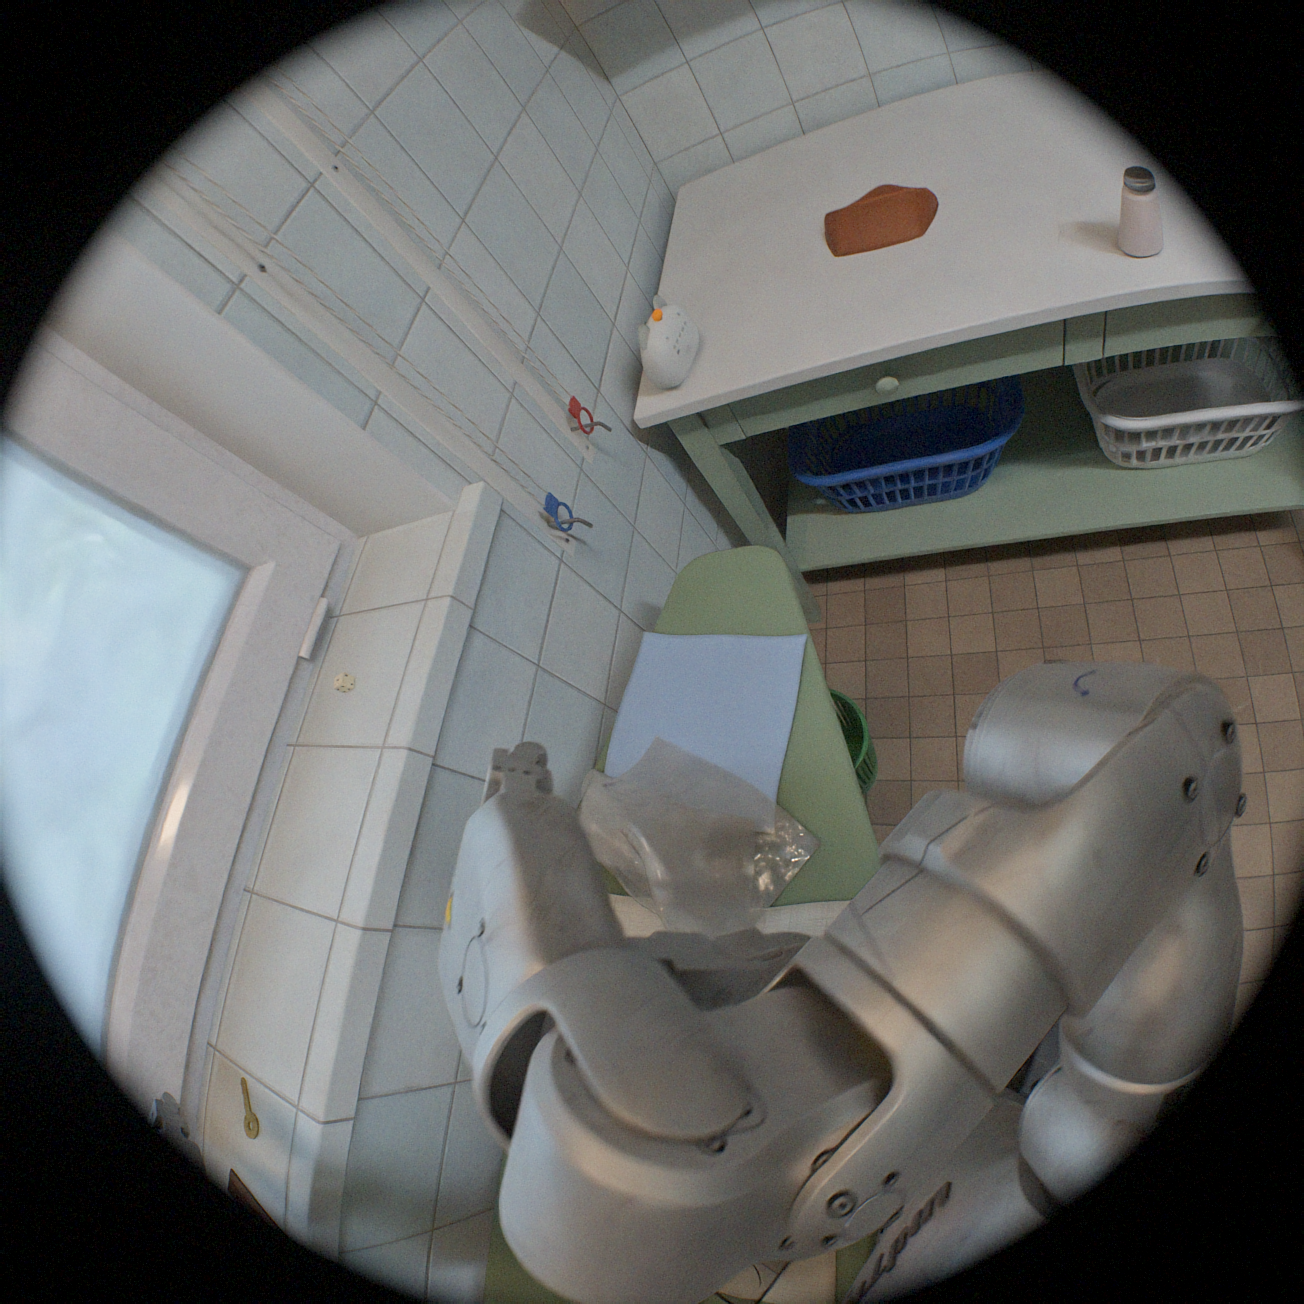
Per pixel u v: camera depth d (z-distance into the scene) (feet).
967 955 0.426
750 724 1.954
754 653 2.050
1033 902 0.416
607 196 3.267
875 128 3.194
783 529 5.702
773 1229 0.375
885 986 0.459
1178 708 0.474
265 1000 1.608
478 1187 1.872
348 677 1.971
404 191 1.976
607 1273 0.311
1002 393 3.875
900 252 2.672
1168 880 0.444
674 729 2.087
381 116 1.878
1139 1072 0.554
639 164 3.675
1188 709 0.475
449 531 2.071
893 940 0.455
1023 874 0.426
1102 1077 0.599
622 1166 0.318
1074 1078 0.643
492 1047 0.441
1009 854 0.438
